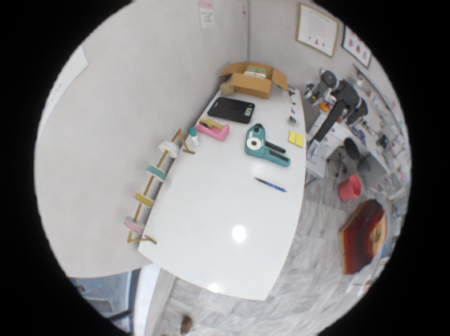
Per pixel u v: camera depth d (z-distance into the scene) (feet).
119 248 0.930
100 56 0.231
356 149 3.241
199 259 1.204
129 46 0.407
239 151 1.741
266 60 3.479
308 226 3.754
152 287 1.668
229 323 2.086
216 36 1.355
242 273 1.108
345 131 2.577
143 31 0.387
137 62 0.605
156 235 1.321
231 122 1.966
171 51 0.862
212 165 1.676
